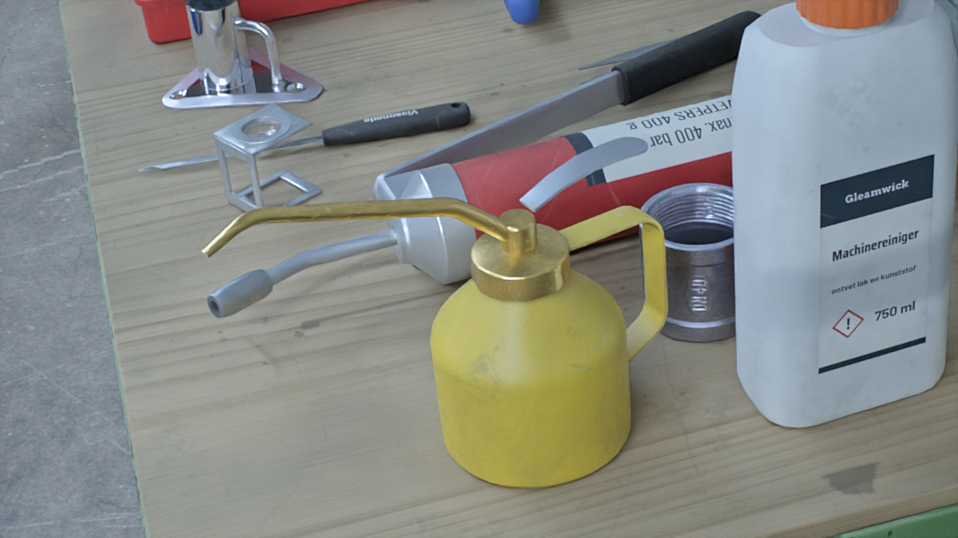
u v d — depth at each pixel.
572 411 0.806
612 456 0.835
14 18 3.171
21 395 2.317
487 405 0.805
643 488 0.822
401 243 0.935
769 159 0.767
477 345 0.803
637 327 0.875
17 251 2.583
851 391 0.835
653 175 0.944
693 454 0.837
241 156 1.007
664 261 0.851
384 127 1.076
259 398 0.900
